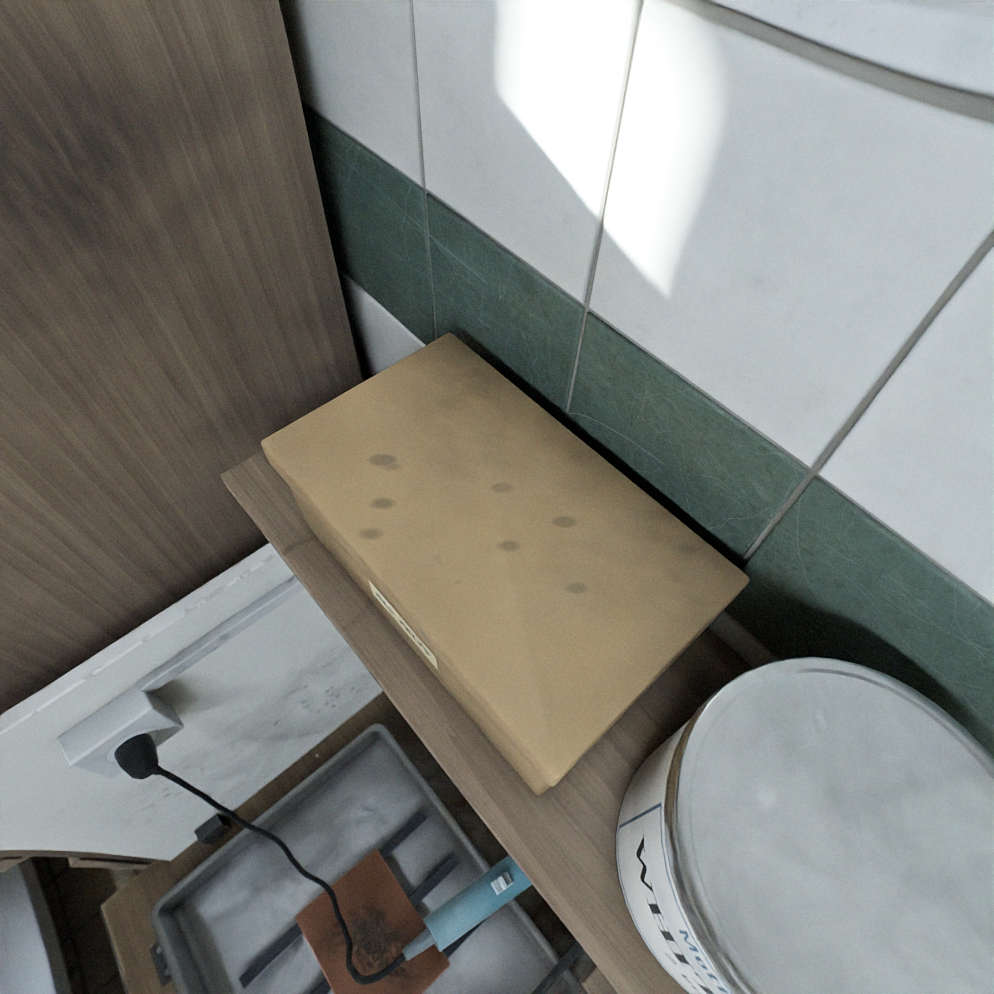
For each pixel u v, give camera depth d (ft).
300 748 3.502
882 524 0.951
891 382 0.807
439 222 1.412
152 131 1.262
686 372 1.079
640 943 1.135
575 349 1.287
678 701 1.381
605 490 1.270
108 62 1.155
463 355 1.469
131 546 1.964
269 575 2.185
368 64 1.287
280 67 1.345
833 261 0.779
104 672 1.918
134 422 1.680
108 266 1.373
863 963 0.764
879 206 0.703
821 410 0.914
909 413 0.811
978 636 0.916
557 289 1.230
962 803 0.864
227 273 1.582
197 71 1.248
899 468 0.866
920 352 0.757
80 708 1.952
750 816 0.846
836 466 0.947
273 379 1.913
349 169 1.595
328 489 1.249
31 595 1.818
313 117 1.588
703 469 1.184
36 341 1.373
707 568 1.179
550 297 1.252
